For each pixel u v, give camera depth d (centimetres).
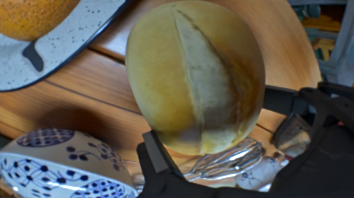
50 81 7.2
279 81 13.3
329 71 26.1
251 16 8.1
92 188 5.2
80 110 9.3
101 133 11.3
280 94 7.2
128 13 6.3
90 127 10.5
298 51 11.4
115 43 7.3
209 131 6.4
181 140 6.9
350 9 13.6
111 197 6.1
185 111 5.3
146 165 5.2
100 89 8.9
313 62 13.2
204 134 6.7
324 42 97.7
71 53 5.2
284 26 9.1
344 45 20.3
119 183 6.3
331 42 89.4
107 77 8.5
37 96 7.3
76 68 7.4
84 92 8.6
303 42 10.8
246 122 6.3
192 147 7.4
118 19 6.4
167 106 5.3
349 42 18.4
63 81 7.6
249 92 5.1
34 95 7.2
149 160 5.5
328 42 93.0
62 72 7.2
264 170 18.5
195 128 5.9
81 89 8.4
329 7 58.9
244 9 7.6
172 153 15.9
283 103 7.3
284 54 11.2
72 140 6.4
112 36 6.9
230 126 6.1
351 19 15.0
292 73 13.2
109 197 6.0
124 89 9.5
